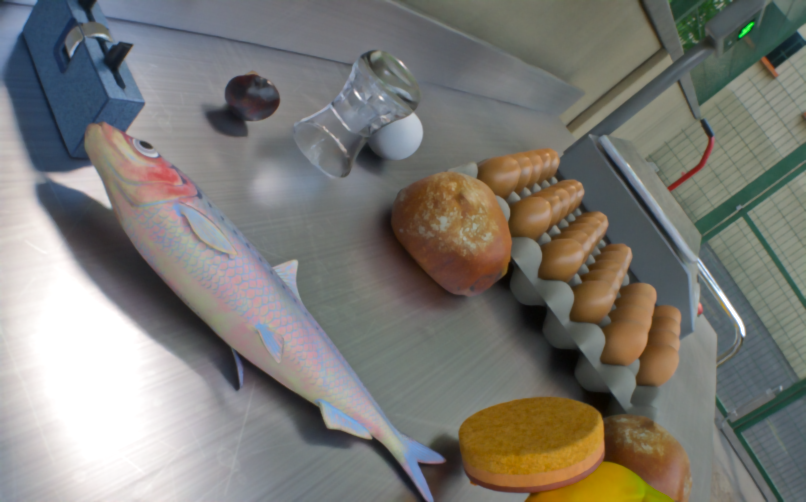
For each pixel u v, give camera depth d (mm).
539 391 492
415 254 457
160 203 252
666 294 912
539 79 1042
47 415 200
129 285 261
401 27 605
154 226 251
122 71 274
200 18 415
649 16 1255
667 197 1066
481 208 459
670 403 741
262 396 282
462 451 342
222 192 347
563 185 714
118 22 365
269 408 280
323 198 425
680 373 862
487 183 585
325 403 292
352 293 384
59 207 255
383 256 438
